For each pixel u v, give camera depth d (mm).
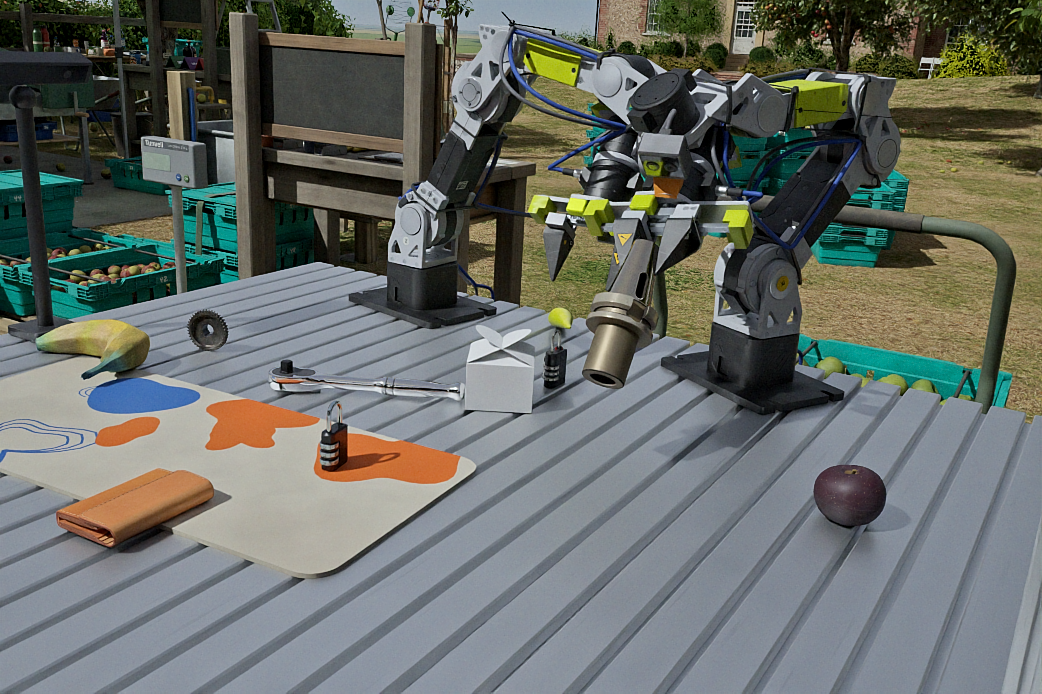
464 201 1352
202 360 1144
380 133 3363
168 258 3835
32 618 648
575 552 764
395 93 3294
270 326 1283
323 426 965
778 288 1092
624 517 824
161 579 699
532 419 1021
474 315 1360
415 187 1353
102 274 3641
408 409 1030
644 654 643
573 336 1318
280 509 798
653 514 832
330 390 1072
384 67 3292
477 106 1230
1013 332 4671
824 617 696
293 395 1052
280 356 1173
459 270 1492
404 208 1335
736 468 931
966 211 8221
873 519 819
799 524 855
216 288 1448
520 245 3738
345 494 829
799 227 1079
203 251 4008
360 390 1058
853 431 1036
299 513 793
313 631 648
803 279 5546
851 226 5825
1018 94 19147
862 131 1097
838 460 961
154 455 883
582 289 5052
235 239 3933
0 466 847
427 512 814
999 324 1611
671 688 630
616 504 850
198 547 749
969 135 15235
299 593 690
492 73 1212
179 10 7740
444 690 597
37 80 1126
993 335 1629
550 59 1163
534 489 865
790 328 1125
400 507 811
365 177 3523
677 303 4921
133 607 665
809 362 2775
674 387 1138
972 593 739
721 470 938
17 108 1119
